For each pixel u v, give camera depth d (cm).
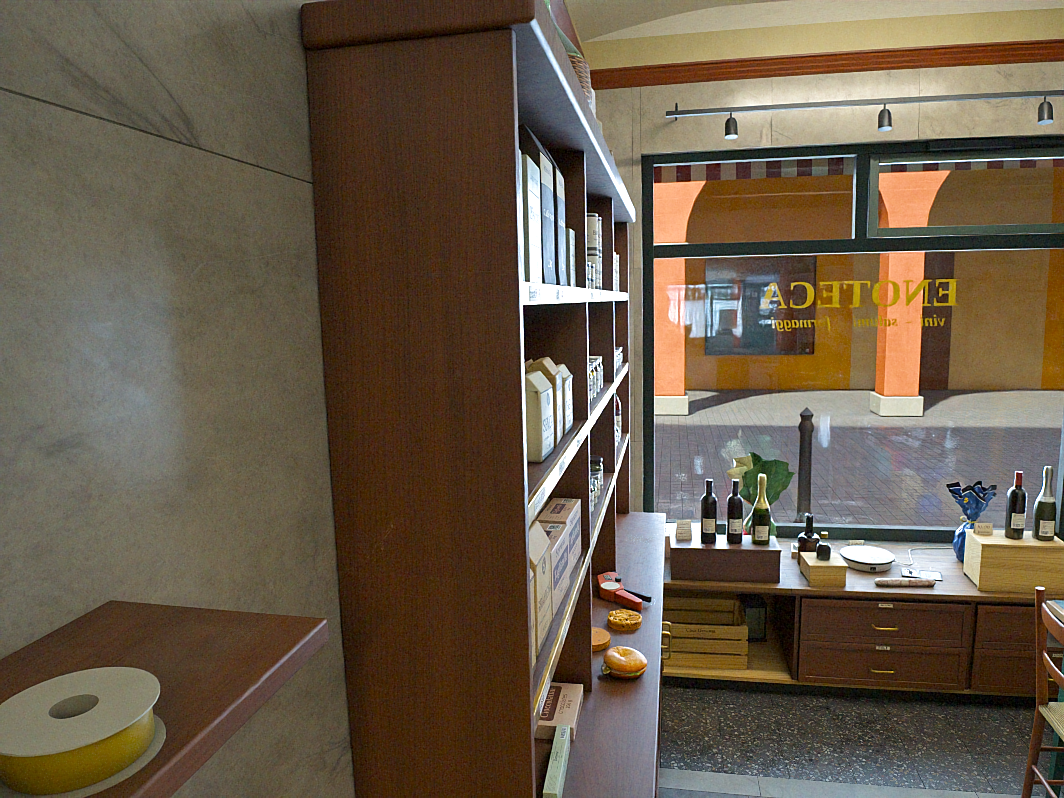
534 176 110.3
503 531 92.6
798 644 324.8
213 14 70.7
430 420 92.4
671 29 351.8
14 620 49.1
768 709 316.5
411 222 89.1
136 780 34.8
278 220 83.5
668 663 340.1
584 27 343.1
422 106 86.8
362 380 93.4
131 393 60.5
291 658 48.4
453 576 94.9
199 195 69.2
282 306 84.6
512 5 81.5
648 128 360.9
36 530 51.0
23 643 49.8
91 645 49.4
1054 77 321.3
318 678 93.2
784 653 347.3
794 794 260.3
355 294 91.9
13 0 48.3
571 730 152.8
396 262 90.2
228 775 73.6
